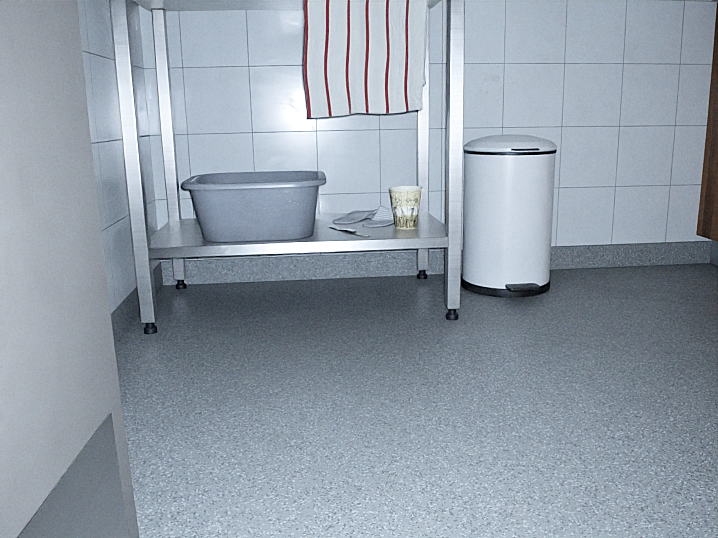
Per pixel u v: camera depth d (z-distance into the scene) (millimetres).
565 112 2032
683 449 993
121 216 1606
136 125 1467
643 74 2026
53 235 462
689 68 2035
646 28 1992
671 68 2029
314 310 1757
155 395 1233
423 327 1600
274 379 1301
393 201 1705
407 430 1080
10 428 391
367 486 918
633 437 1036
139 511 865
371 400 1197
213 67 1902
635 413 1119
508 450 1008
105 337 561
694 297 1804
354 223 1821
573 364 1345
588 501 868
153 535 813
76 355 497
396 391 1234
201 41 1882
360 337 1537
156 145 1941
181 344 1511
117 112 1599
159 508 871
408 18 1397
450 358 1395
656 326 1568
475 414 1132
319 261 2074
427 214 1958
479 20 1941
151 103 1910
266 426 1103
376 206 2049
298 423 1112
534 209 1787
